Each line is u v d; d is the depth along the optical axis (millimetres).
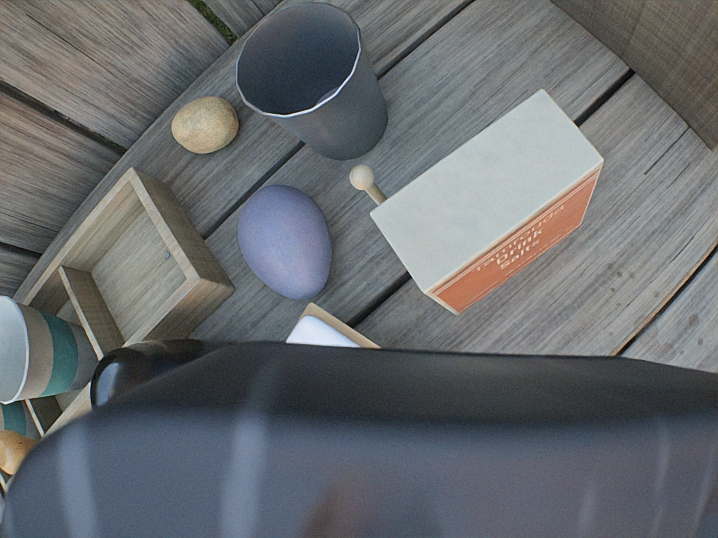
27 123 358
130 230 425
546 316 330
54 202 447
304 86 379
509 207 229
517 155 232
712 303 298
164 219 368
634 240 321
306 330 325
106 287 423
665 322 307
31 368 326
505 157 234
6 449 258
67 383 376
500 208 231
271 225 329
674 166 320
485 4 379
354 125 335
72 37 331
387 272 365
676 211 315
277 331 380
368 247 372
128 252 422
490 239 230
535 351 329
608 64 344
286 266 331
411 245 239
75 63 353
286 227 330
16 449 263
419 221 240
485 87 368
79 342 392
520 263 312
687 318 302
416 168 372
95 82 383
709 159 312
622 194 328
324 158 393
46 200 437
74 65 353
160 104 454
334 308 371
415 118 379
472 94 370
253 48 321
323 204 387
